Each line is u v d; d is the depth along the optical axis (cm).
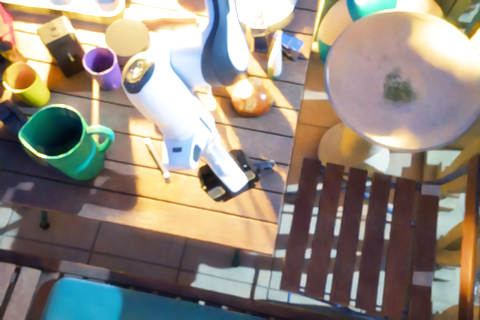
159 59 79.6
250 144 121.7
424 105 140.1
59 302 146.6
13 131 112.7
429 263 138.8
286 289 136.5
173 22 132.9
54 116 107.5
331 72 137.7
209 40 79.2
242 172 100.2
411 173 196.1
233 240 114.1
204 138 87.7
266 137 122.3
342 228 141.8
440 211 187.8
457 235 162.8
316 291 136.3
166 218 115.8
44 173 119.5
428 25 142.8
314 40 214.0
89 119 123.9
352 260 139.0
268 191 118.7
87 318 144.9
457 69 140.8
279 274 183.6
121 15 133.6
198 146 86.7
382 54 144.6
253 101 119.4
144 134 122.6
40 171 119.6
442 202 184.1
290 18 133.2
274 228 115.0
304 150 199.2
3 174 119.4
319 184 194.6
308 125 203.0
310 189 145.5
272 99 122.4
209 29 80.2
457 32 140.3
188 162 85.2
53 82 127.2
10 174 119.4
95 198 117.4
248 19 131.2
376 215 143.0
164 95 79.2
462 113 135.3
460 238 162.4
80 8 134.0
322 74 210.2
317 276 137.6
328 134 196.6
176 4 134.7
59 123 110.5
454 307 155.6
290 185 194.5
